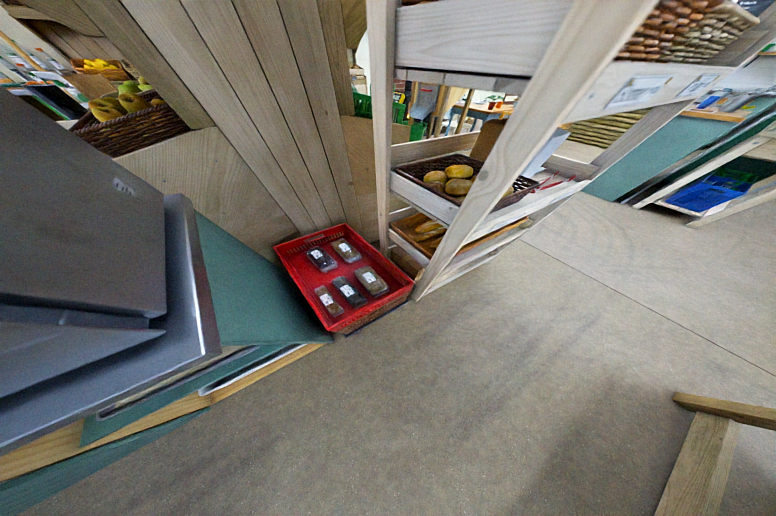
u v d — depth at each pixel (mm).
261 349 575
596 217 1876
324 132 669
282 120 581
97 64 1696
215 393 767
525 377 915
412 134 1934
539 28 195
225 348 557
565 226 1761
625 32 153
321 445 740
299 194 827
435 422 794
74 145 321
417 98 1877
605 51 164
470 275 1336
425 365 940
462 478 690
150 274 282
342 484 674
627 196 2188
